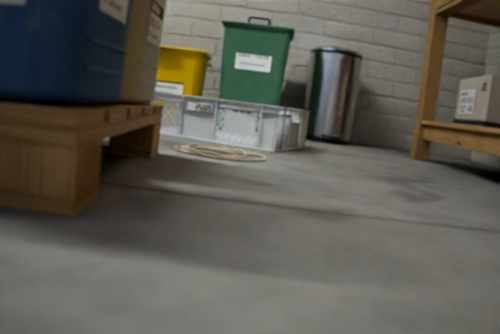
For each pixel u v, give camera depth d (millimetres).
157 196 611
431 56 1892
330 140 2223
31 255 338
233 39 2028
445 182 1240
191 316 285
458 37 2454
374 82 2495
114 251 380
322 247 479
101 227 440
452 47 2464
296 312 313
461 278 423
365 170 1262
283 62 2044
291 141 1606
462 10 1788
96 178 535
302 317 306
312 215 623
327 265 422
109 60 580
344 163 1373
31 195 451
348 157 1598
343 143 2252
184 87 2038
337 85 2183
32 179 447
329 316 312
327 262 431
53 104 485
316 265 419
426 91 1916
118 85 639
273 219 573
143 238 427
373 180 1072
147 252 391
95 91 546
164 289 320
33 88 452
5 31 437
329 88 2190
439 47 1885
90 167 504
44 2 438
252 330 278
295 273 391
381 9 2428
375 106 2516
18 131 437
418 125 1956
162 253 395
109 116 565
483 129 1355
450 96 2510
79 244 382
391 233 575
